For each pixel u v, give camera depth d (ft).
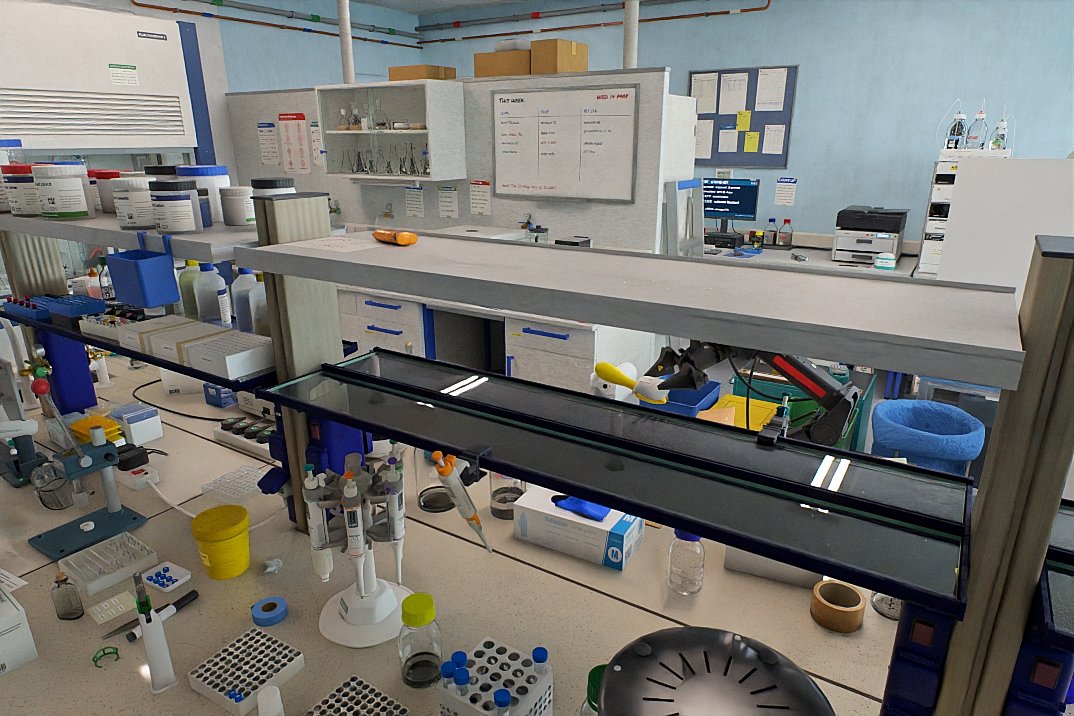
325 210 4.455
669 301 2.702
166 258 4.270
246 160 17.278
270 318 4.448
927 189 15.681
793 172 17.149
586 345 10.588
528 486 5.369
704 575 4.453
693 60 17.726
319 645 3.849
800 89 16.547
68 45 11.576
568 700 3.468
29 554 4.698
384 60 21.155
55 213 5.341
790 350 2.344
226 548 4.332
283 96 15.901
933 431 9.502
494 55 13.040
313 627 3.990
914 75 15.220
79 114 11.927
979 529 2.465
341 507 3.595
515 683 3.192
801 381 4.543
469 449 3.352
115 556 4.541
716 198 17.469
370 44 20.587
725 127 17.708
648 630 3.958
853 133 16.187
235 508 4.525
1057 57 13.828
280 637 3.911
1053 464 2.276
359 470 3.768
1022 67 14.169
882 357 2.188
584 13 18.975
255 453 6.173
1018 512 2.410
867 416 11.352
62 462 4.636
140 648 3.830
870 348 2.201
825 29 15.914
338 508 3.562
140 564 4.494
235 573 4.434
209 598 4.244
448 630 3.963
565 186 12.449
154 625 3.421
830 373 11.122
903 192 15.959
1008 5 14.020
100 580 4.301
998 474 2.376
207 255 4.105
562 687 3.550
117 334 5.295
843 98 16.101
